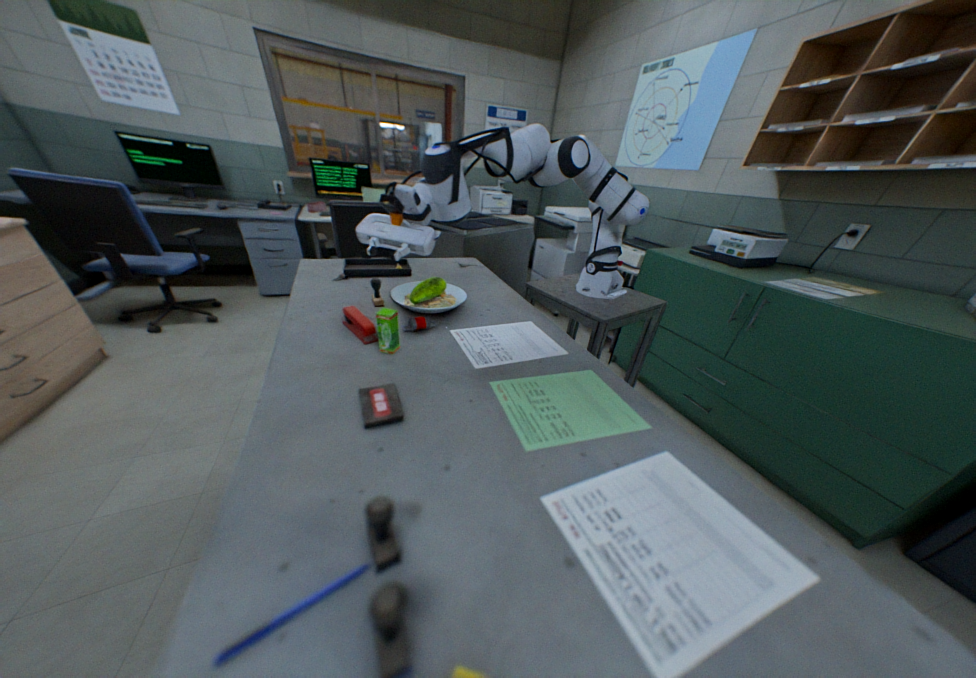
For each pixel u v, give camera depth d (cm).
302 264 139.3
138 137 284.7
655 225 284.2
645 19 279.3
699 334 194.9
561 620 38.5
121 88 286.6
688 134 251.8
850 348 140.2
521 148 92.1
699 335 194.9
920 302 150.4
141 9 273.4
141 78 286.9
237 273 369.4
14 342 172.5
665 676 35.7
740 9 220.4
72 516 137.9
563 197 397.4
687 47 249.9
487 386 75.5
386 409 64.2
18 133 280.1
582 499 51.9
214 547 42.9
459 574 41.6
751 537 49.4
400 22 317.4
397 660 33.1
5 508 140.6
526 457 58.3
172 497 144.8
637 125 291.5
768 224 212.0
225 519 45.9
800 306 152.2
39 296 187.0
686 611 40.6
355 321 88.5
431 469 54.6
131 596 116.4
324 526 45.6
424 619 37.6
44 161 294.2
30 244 188.1
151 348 236.5
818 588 44.8
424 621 37.5
